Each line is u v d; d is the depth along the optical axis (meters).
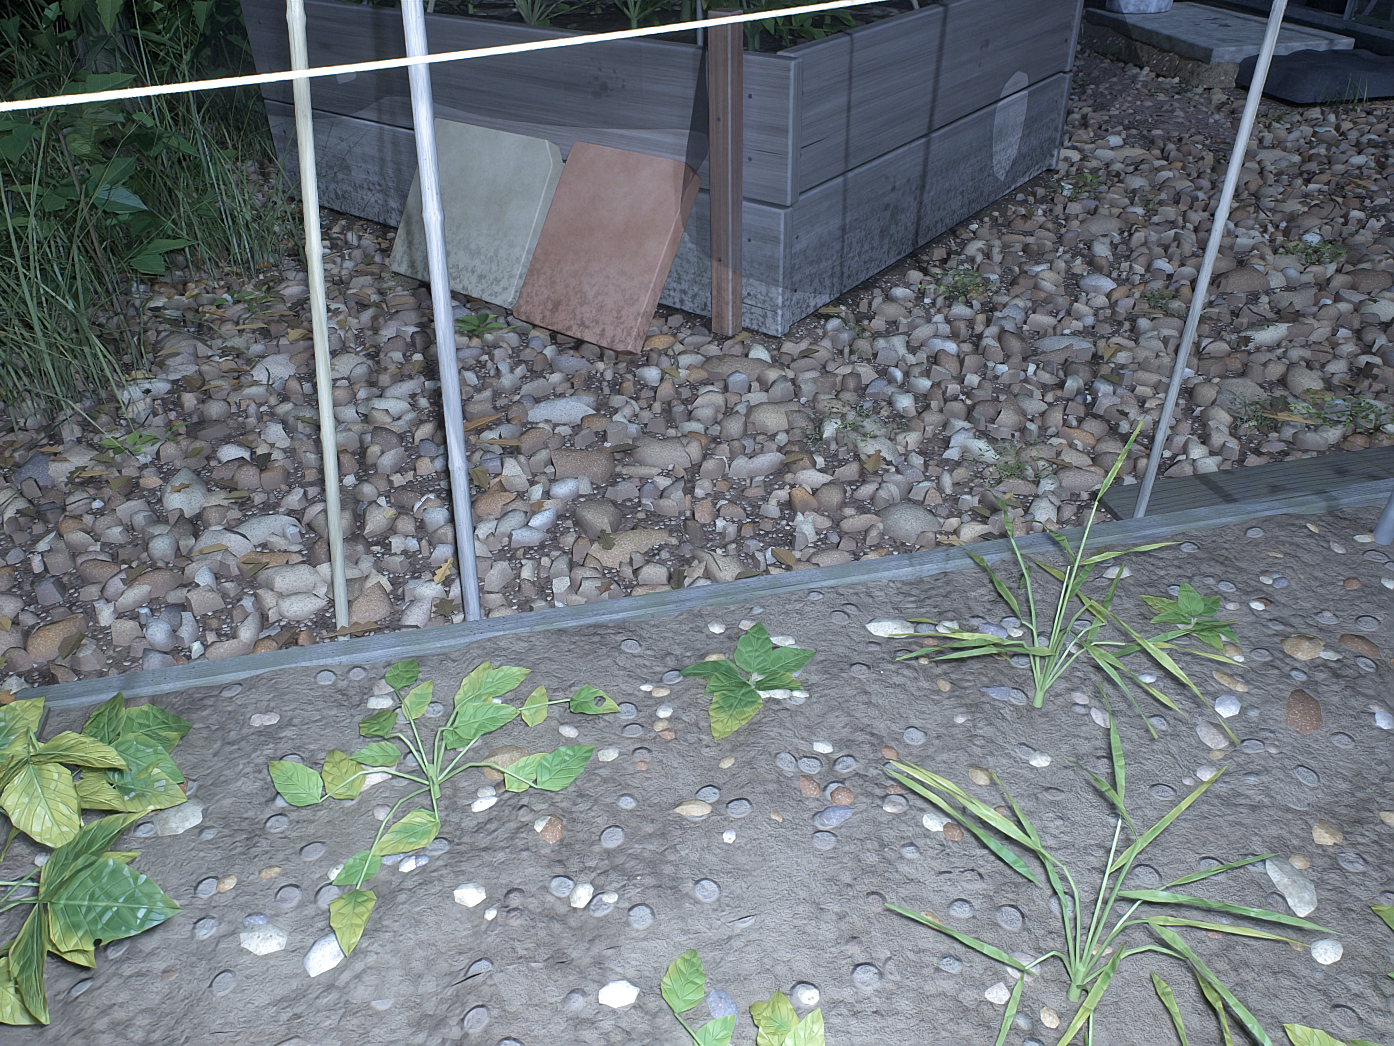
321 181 2.176
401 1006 0.674
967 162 1.993
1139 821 0.771
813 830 0.773
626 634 0.956
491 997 0.667
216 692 0.906
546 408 1.488
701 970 0.667
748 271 1.619
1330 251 1.943
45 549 1.256
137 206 1.616
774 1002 0.629
